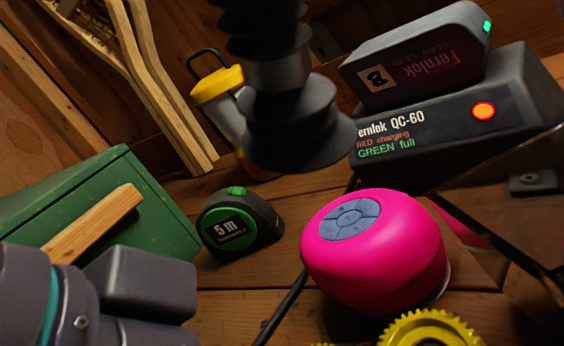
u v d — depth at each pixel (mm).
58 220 392
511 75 316
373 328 257
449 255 278
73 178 417
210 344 322
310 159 83
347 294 249
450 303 246
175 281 155
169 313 147
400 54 352
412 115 356
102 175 441
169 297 149
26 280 109
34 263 116
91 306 120
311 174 513
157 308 145
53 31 1031
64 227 392
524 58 343
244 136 95
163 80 810
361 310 258
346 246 252
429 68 347
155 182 480
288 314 306
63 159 1042
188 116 816
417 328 216
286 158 84
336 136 86
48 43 1008
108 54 810
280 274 355
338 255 251
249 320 322
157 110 774
